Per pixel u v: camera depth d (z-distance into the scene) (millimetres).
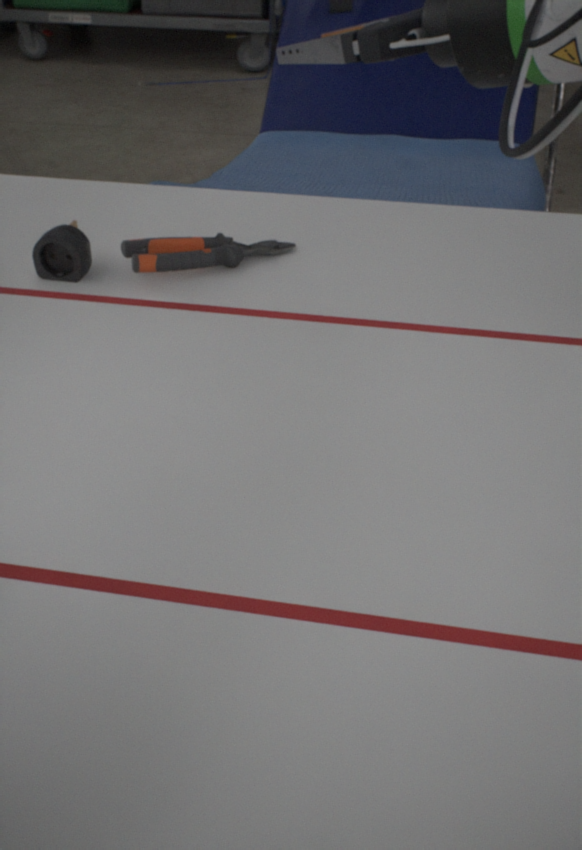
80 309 1139
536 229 1309
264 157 2221
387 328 1102
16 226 1322
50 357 1055
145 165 4092
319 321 1115
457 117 2303
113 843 604
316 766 647
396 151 2285
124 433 944
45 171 4043
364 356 1055
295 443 931
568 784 636
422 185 2036
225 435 941
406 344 1074
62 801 627
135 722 676
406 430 947
